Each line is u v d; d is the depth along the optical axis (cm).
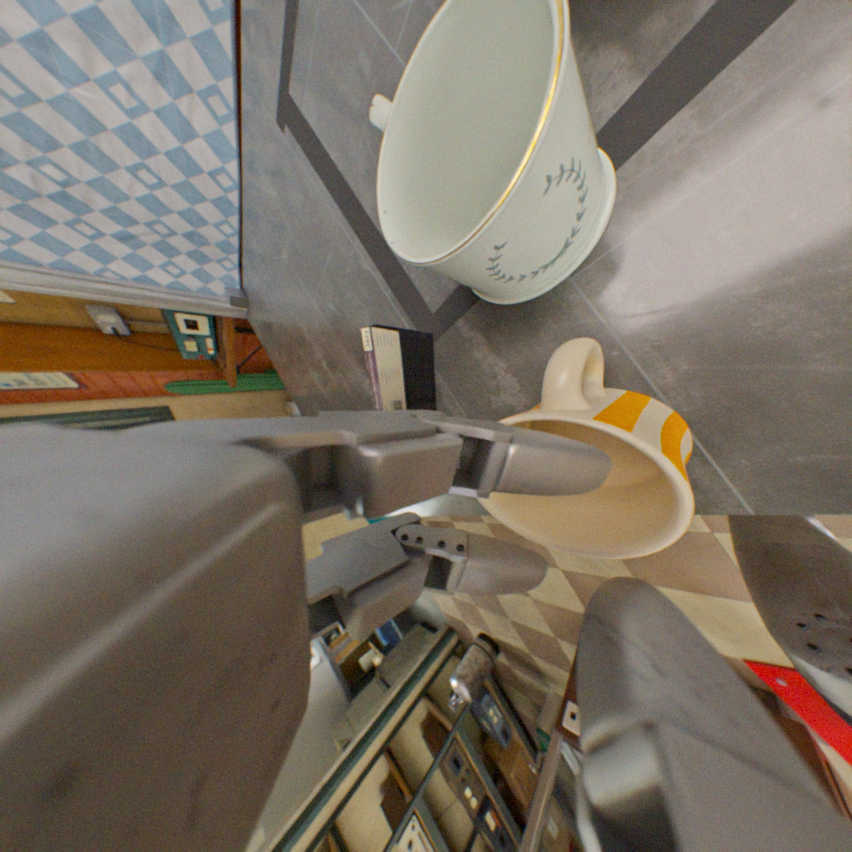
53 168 31.1
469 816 152.2
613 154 11.3
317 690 195.8
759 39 8.3
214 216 41.7
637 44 9.9
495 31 7.8
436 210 13.7
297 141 26.0
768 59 8.3
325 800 124.9
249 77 27.9
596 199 10.9
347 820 126.9
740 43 8.5
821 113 8.0
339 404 41.1
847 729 63.4
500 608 151.6
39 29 23.3
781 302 9.7
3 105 26.0
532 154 7.2
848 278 8.6
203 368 112.1
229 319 76.1
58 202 34.3
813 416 10.0
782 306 9.7
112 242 40.7
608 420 7.7
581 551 9.3
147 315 98.1
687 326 11.6
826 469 10.3
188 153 33.7
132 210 37.5
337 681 205.5
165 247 44.1
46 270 39.5
